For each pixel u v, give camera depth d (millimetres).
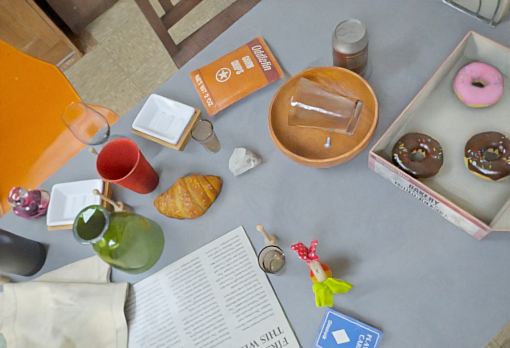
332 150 758
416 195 691
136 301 740
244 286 708
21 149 1220
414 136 709
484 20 802
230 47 919
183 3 1236
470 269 648
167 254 768
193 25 1978
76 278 782
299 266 707
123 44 2032
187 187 753
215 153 827
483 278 639
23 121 1188
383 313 652
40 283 778
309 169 770
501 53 718
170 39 1279
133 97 1893
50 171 1261
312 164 700
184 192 746
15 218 873
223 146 829
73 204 825
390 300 656
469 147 687
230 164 780
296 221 737
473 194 687
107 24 2110
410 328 636
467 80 729
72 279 784
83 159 891
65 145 1274
